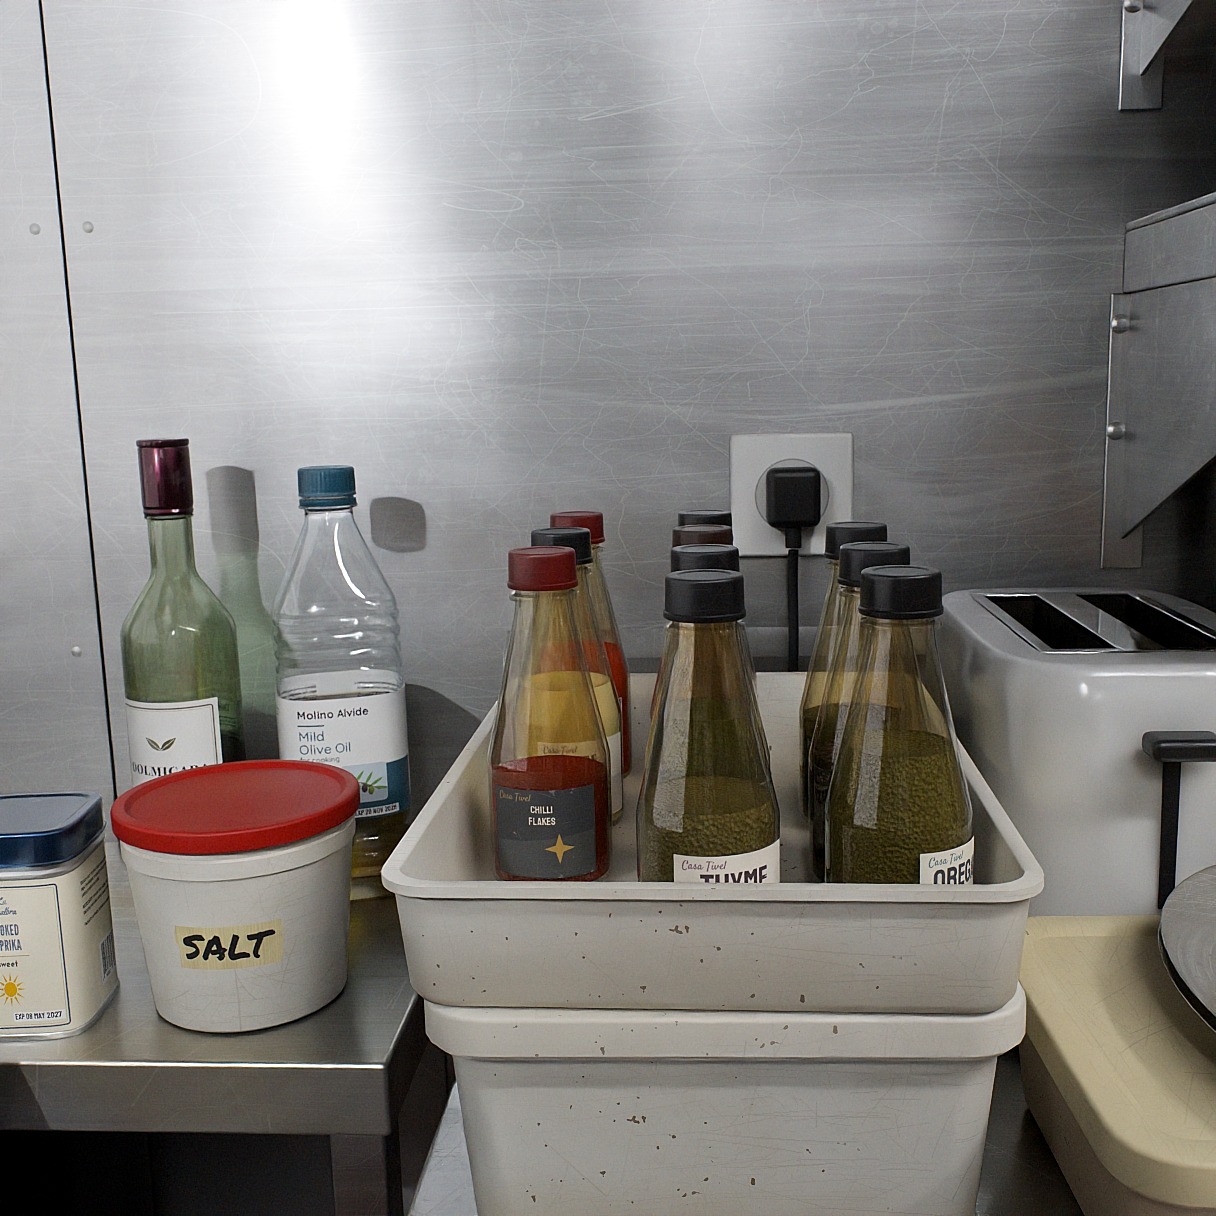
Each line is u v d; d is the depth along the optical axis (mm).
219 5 888
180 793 736
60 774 994
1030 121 867
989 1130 590
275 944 688
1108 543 906
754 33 869
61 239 924
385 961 778
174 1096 672
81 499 955
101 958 725
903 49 864
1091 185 871
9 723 989
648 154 887
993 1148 576
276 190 907
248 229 913
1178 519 905
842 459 904
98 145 910
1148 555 911
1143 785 638
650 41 874
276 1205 1046
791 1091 495
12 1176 1057
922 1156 499
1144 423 853
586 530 654
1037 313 888
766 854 500
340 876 718
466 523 939
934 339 895
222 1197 1048
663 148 885
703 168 886
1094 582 916
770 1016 481
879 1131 497
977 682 697
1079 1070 484
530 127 889
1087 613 770
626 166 889
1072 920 615
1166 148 864
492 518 937
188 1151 1043
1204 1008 498
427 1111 1022
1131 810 640
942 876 491
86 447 948
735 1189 507
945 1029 476
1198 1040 509
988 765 678
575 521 724
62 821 695
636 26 873
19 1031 694
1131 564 908
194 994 691
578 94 883
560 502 932
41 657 978
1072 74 860
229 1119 672
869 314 895
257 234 913
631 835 666
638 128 884
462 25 880
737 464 910
